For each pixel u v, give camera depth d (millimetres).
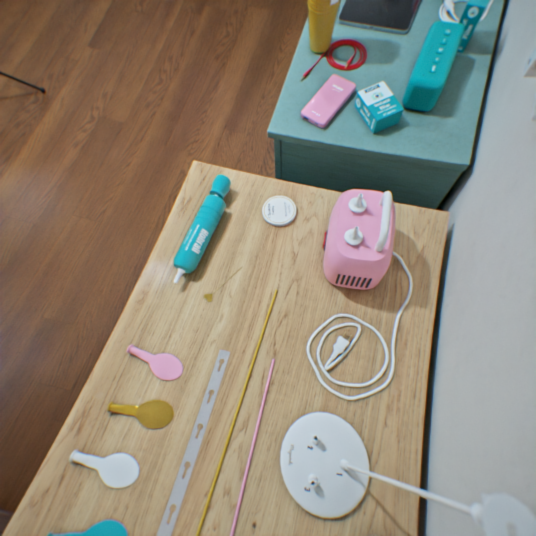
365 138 873
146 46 2224
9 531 654
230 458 673
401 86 927
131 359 749
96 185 1865
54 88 2111
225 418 699
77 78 2138
